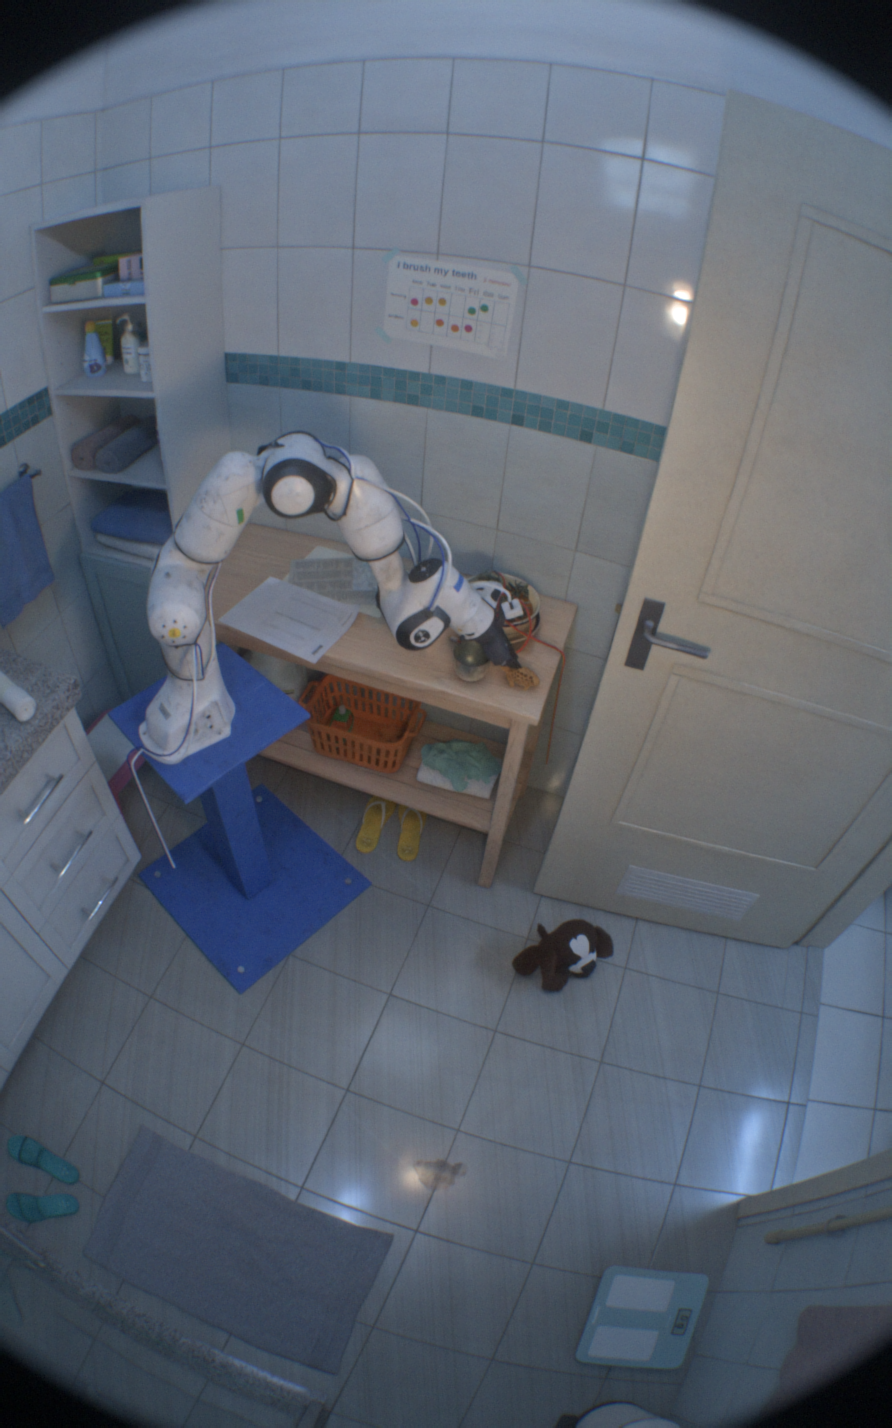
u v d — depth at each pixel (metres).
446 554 1.817
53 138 0.991
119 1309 1.072
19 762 1.251
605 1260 1.303
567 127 0.949
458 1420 0.967
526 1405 1.000
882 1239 0.754
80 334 1.477
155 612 1.143
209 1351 1.042
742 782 1.501
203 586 1.243
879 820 1.449
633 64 0.795
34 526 1.555
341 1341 1.116
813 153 0.591
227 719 1.450
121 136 1.128
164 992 1.743
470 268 1.253
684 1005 1.818
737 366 0.895
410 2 0.782
